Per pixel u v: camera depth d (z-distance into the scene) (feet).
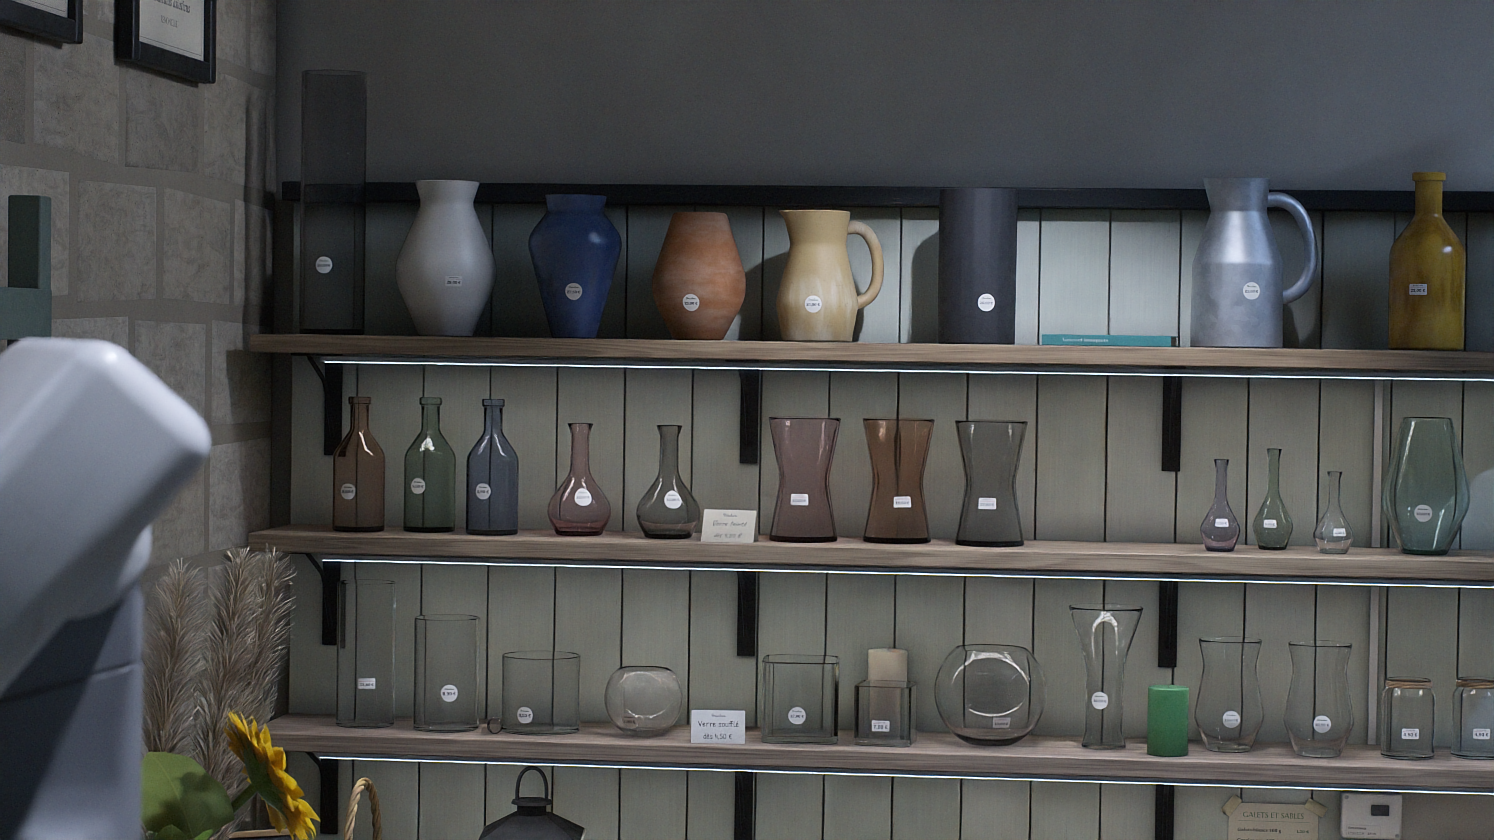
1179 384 14.836
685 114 15.228
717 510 14.540
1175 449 14.846
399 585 15.336
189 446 3.131
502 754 14.504
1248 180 14.255
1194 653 14.877
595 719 15.235
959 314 14.396
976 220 14.357
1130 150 14.975
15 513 3.069
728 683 15.150
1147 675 14.909
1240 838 14.867
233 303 14.776
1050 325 14.920
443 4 15.358
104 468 3.098
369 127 15.419
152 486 3.117
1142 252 14.859
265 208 15.316
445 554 14.512
